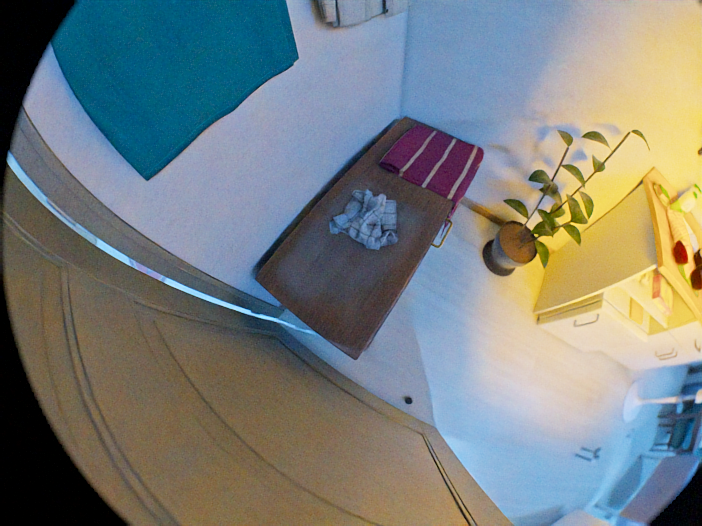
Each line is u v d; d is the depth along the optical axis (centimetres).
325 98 63.7
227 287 63.2
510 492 60.6
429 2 58.5
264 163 57.2
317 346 103.0
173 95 22.5
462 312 113.1
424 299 116.1
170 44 16.2
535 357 100.2
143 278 30.6
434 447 56.3
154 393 13.1
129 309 19.9
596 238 82.1
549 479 60.1
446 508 21.6
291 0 31.6
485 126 93.5
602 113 53.4
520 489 60.5
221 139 40.9
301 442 27.7
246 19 24.9
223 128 39.8
